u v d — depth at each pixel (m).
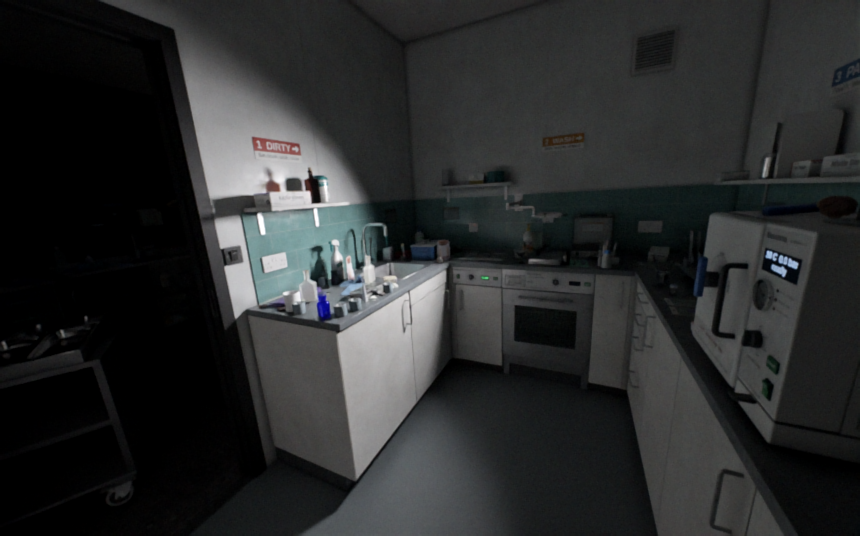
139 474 1.728
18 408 1.586
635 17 2.061
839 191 1.225
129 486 1.558
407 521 1.399
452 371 2.562
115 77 3.118
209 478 1.678
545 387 2.289
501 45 2.437
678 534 0.980
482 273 2.307
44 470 1.579
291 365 1.508
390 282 1.726
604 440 1.783
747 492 0.618
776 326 0.582
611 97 2.213
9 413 1.549
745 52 1.882
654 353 1.395
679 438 1.018
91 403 1.593
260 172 1.607
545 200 2.550
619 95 2.191
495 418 2.004
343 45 2.100
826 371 0.529
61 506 1.564
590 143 2.331
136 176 3.577
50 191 3.006
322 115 1.964
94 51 2.598
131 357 1.817
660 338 1.311
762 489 0.536
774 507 0.503
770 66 1.754
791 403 0.559
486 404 2.141
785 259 0.567
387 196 2.662
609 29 2.132
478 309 2.388
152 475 1.717
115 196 3.425
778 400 0.568
